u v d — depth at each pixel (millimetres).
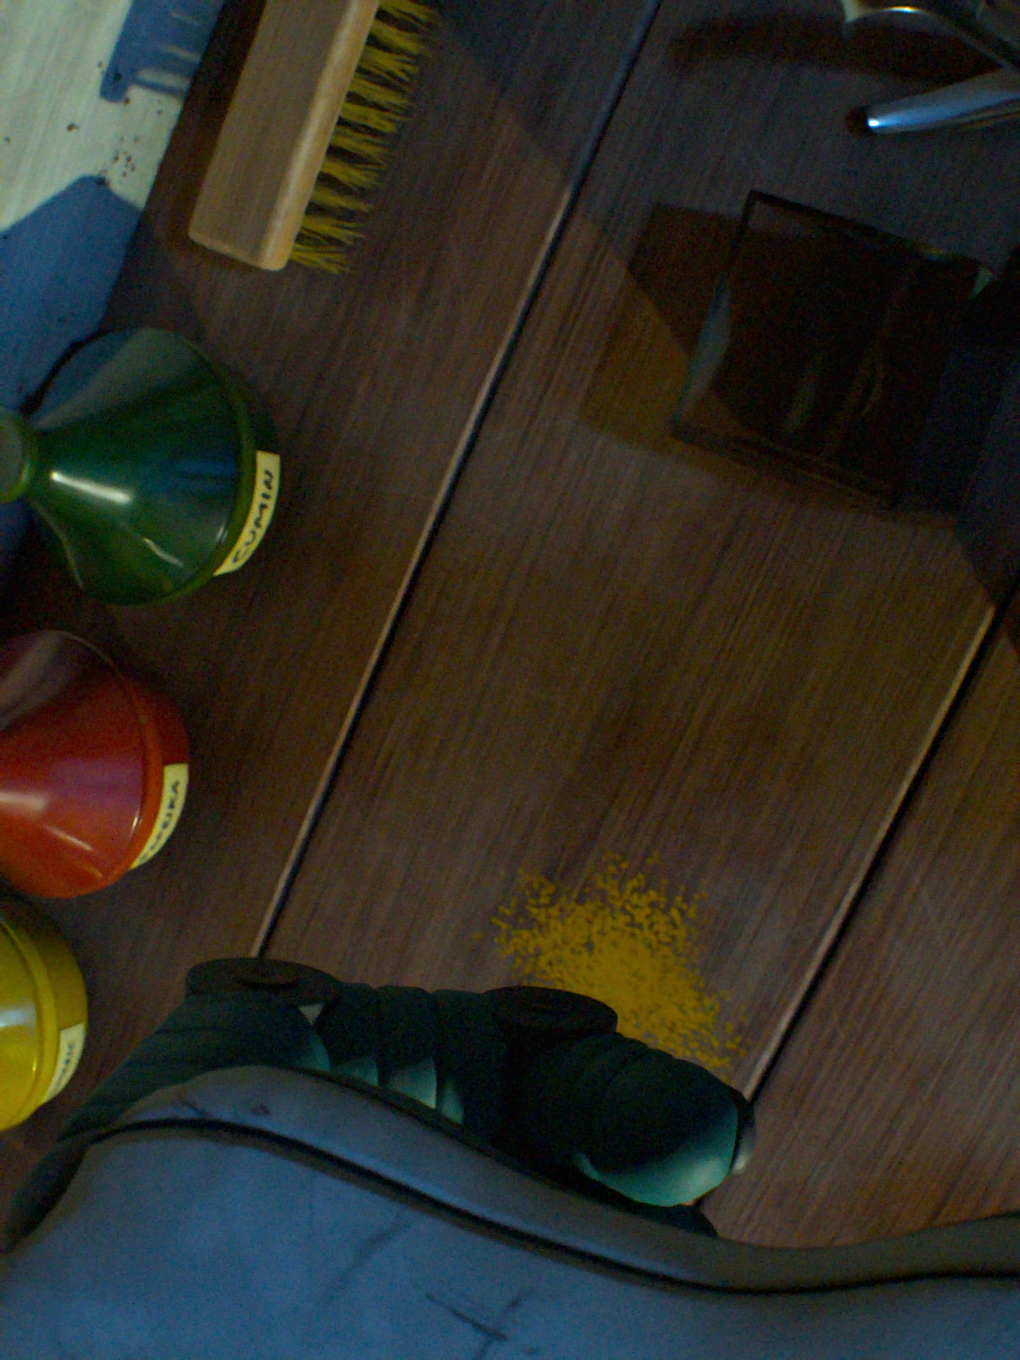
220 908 748
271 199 643
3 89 654
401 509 695
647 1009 654
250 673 734
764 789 629
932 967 602
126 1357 110
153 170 742
